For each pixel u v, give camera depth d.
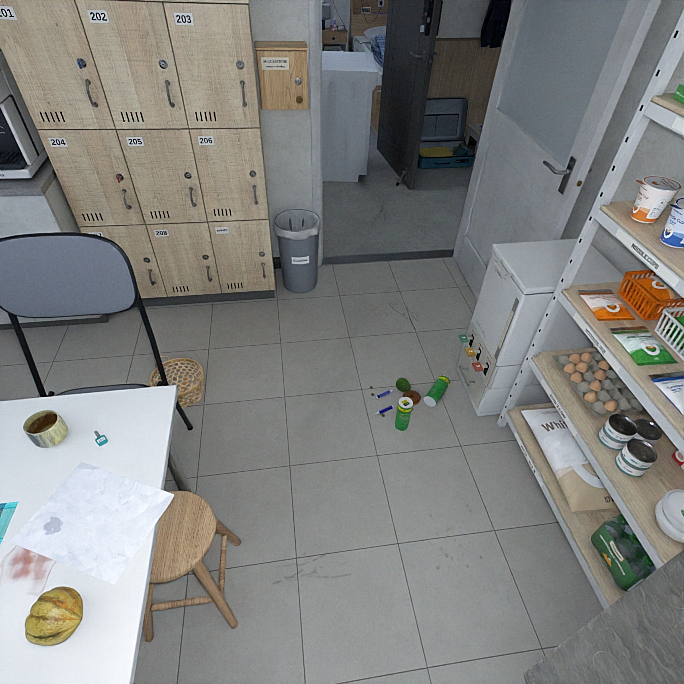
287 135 2.561
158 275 2.615
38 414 1.224
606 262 1.847
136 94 1.992
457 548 1.801
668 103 1.173
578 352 1.900
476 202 2.881
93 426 1.283
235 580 1.696
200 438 2.133
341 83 3.615
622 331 1.469
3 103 1.917
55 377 2.381
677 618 0.851
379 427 2.205
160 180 2.252
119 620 0.946
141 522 1.090
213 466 2.030
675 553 1.319
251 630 1.584
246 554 1.762
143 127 2.082
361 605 1.647
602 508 1.749
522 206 2.342
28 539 1.058
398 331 2.711
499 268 1.813
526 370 1.940
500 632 1.602
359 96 3.680
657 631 0.901
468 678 1.507
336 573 1.721
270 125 2.513
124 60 1.905
